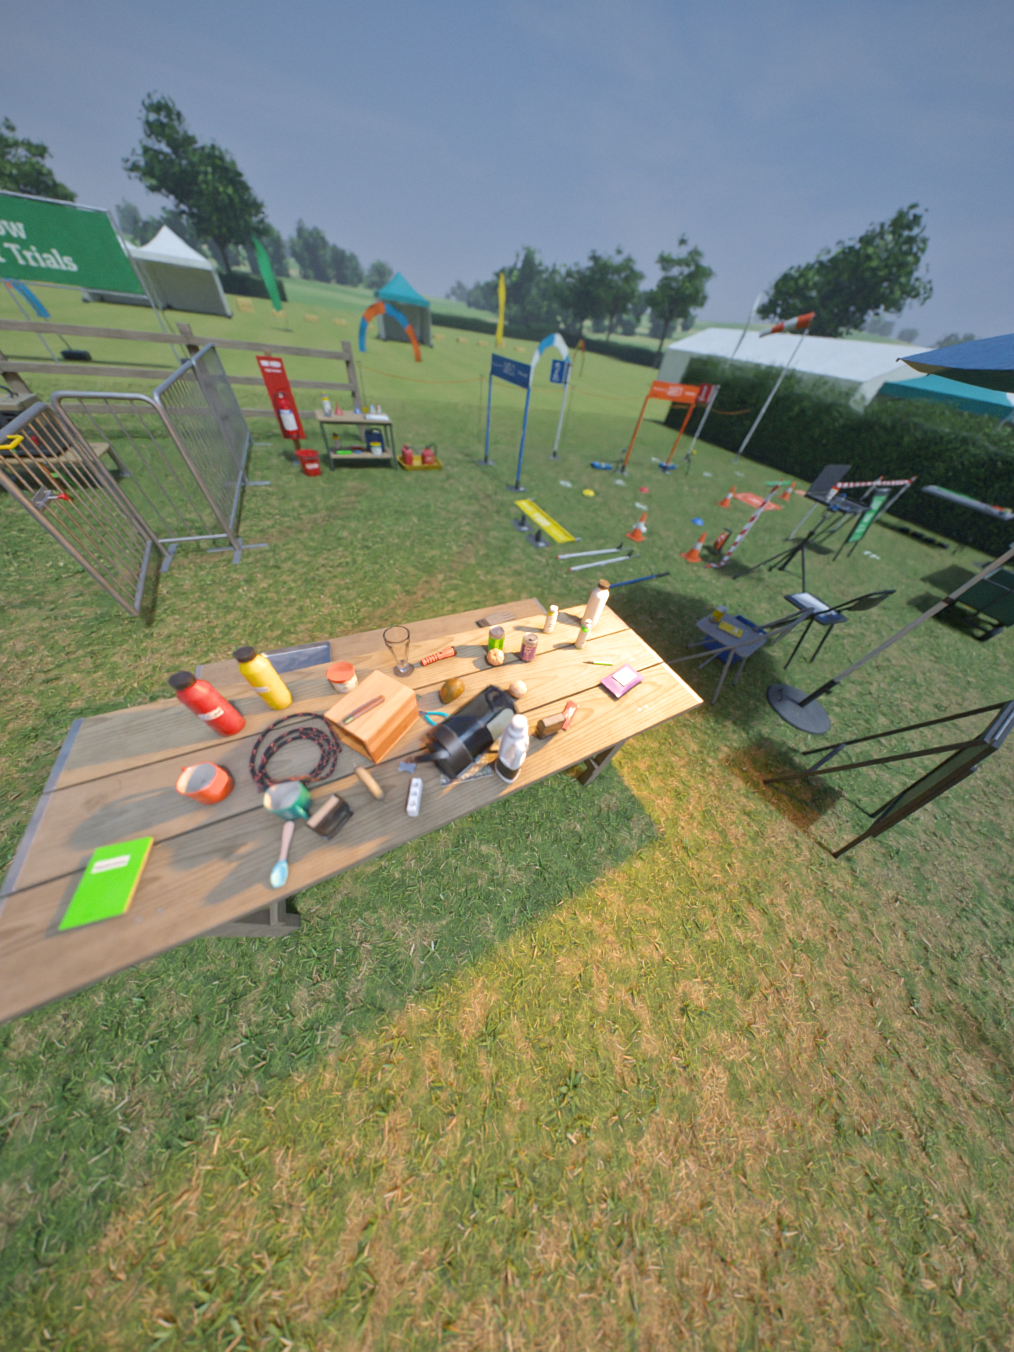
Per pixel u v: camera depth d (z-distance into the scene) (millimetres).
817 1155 965
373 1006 1073
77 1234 736
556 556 3418
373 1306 730
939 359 1149
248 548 2775
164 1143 841
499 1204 848
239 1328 685
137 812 758
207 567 2520
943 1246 867
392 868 1350
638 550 3790
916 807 1292
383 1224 799
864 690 2571
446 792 889
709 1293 783
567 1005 1136
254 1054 969
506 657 1277
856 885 1537
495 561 3153
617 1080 1026
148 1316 678
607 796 1688
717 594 3322
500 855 1436
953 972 1337
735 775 1875
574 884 1396
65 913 623
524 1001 1129
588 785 1716
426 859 1389
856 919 1435
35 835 699
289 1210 801
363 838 786
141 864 685
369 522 3393
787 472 8217
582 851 1491
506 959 1200
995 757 2235
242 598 2338
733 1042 1120
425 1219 819
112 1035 953
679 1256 823
